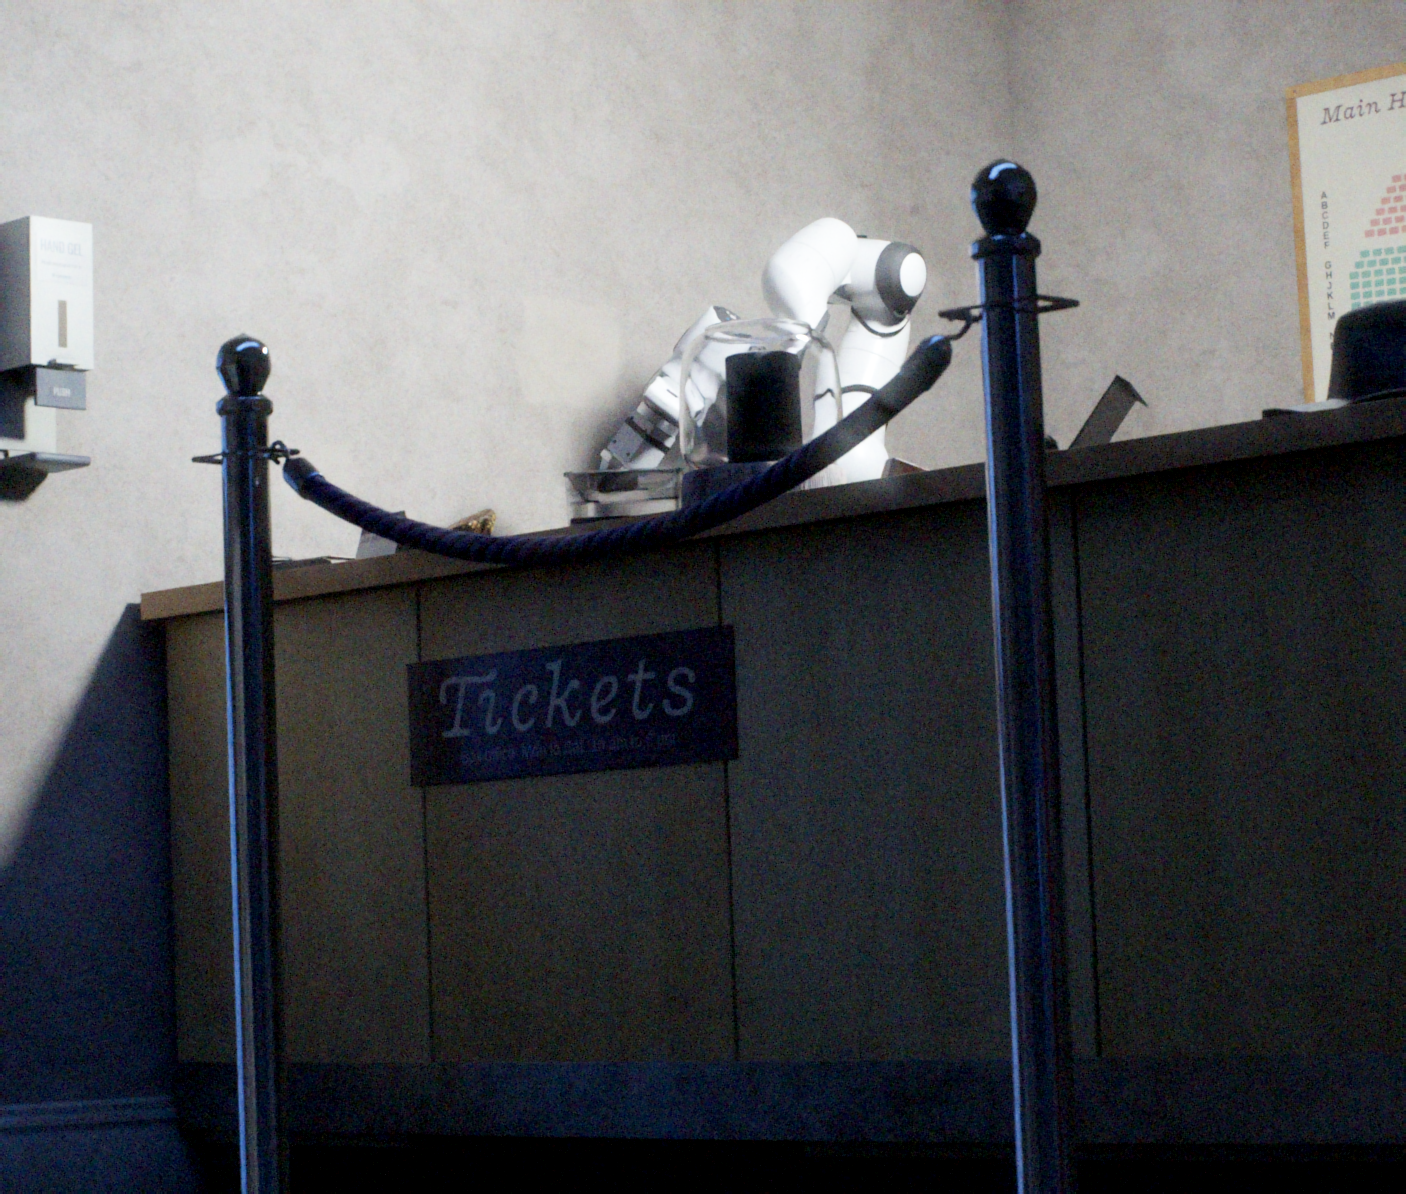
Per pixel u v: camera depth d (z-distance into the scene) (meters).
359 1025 4.973
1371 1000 3.827
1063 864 2.891
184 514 5.400
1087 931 4.100
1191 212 6.659
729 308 6.330
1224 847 3.973
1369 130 6.375
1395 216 6.329
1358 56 6.413
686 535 3.188
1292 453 3.916
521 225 5.978
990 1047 4.190
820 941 4.384
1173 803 4.025
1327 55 6.461
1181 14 6.696
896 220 6.689
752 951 4.462
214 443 5.456
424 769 4.899
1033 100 6.937
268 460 3.626
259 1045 3.546
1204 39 6.656
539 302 5.991
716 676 4.525
